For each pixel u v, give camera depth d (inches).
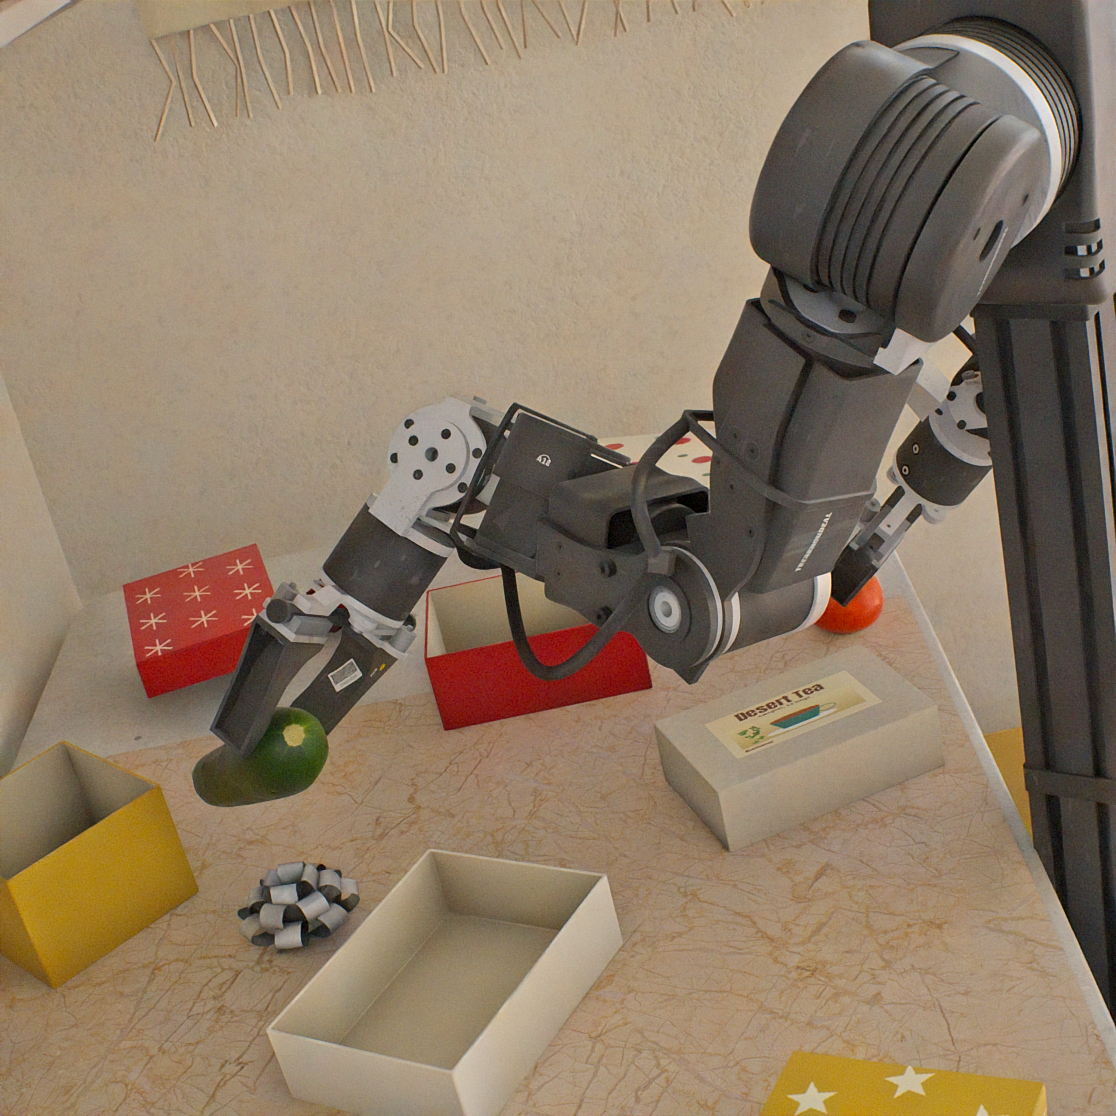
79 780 48.95
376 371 64.70
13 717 58.62
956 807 43.15
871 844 42.60
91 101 60.19
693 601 33.32
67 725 56.99
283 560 64.93
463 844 46.32
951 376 65.44
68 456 65.66
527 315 64.00
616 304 63.93
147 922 45.75
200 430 65.42
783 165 28.54
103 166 61.18
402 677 55.18
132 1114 39.23
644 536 32.70
